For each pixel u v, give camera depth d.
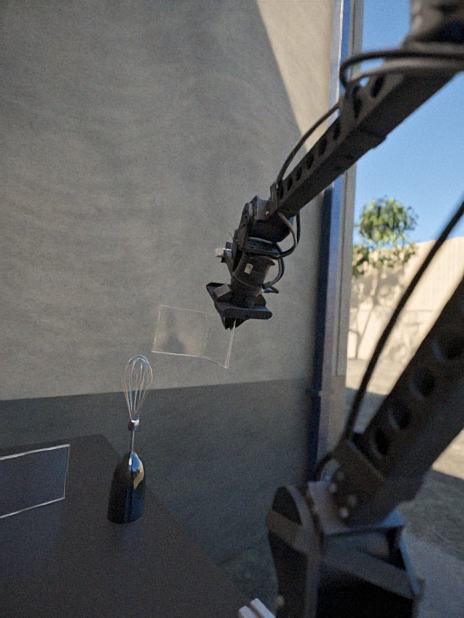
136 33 1.252
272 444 1.761
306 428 1.963
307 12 1.985
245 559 1.550
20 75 0.999
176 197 1.370
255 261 0.528
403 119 0.240
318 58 2.060
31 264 1.020
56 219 1.067
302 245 1.942
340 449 0.218
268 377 1.743
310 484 0.243
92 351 1.143
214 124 1.505
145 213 1.277
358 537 0.232
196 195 1.438
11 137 0.985
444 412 0.160
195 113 1.434
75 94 1.106
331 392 1.967
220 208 1.528
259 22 1.704
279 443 1.799
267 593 1.356
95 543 0.475
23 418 1.003
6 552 0.440
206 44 1.475
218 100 1.521
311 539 0.220
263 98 1.723
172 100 1.357
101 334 1.164
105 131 1.174
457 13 0.146
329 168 0.316
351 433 0.219
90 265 1.139
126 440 1.222
